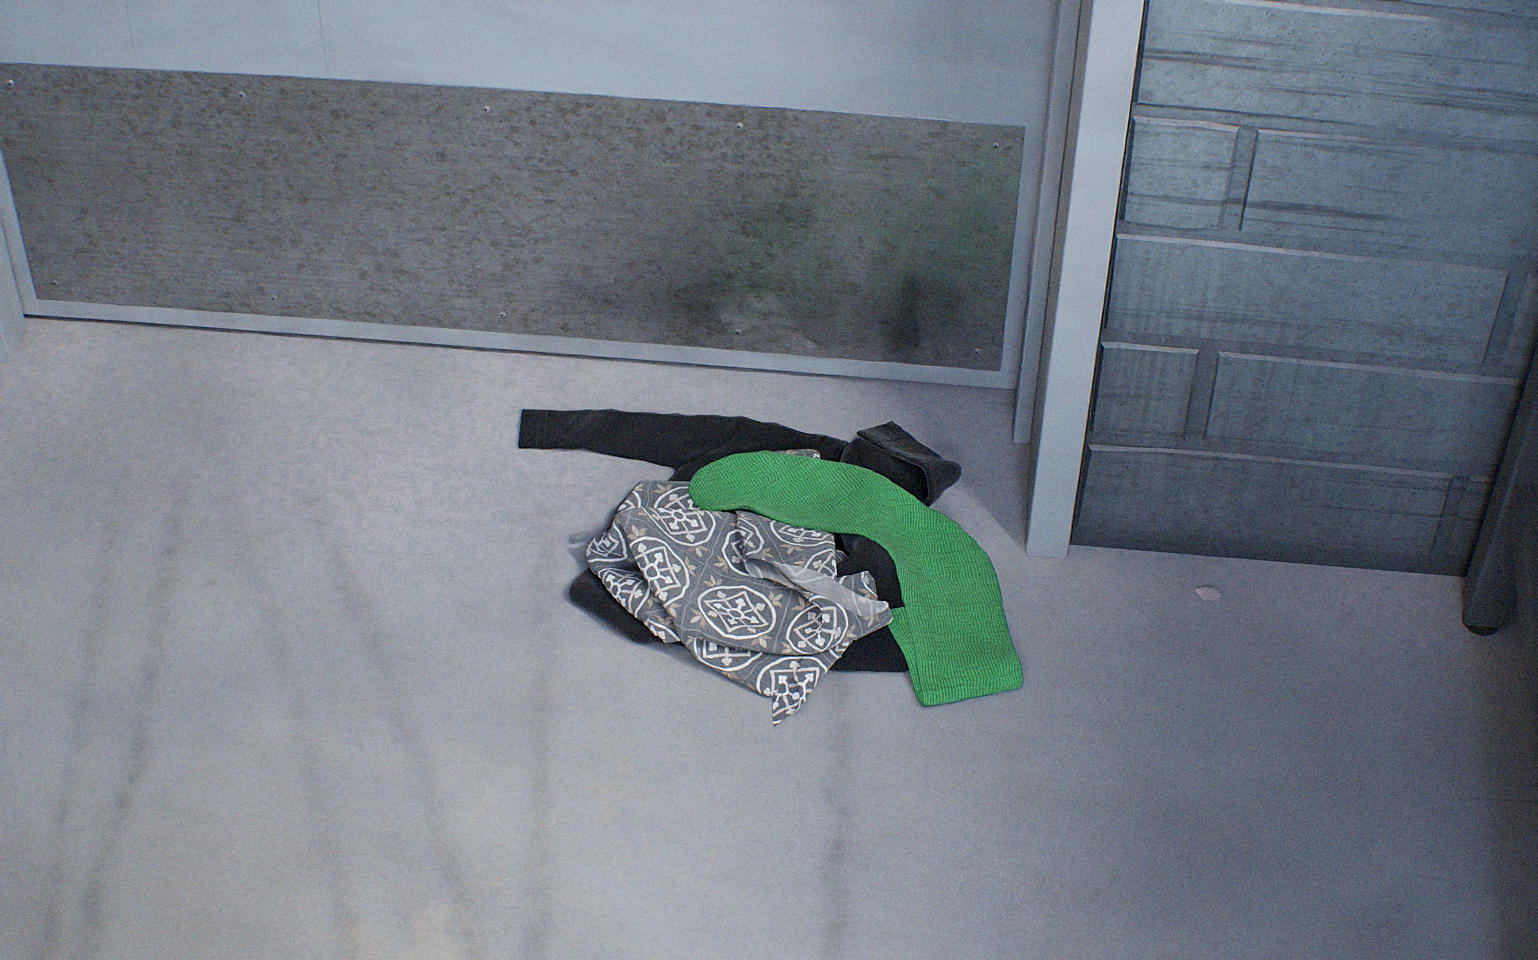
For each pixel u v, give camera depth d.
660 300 2.042
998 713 1.865
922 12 1.813
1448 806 1.809
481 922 1.738
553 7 1.842
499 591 1.938
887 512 1.959
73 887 1.749
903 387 2.090
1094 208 1.711
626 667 1.890
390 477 2.016
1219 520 1.936
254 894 1.749
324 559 1.958
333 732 1.846
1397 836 1.792
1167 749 1.844
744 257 2.000
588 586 1.921
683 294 2.035
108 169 1.996
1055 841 1.789
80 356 2.106
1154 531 1.952
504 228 2.002
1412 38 1.594
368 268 2.048
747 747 1.842
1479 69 1.605
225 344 2.116
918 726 1.856
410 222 2.007
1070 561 1.965
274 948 1.720
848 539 1.935
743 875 1.767
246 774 1.819
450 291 2.058
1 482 2.008
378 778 1.819
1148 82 1.645
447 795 1.810
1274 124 1.661
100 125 1.963
